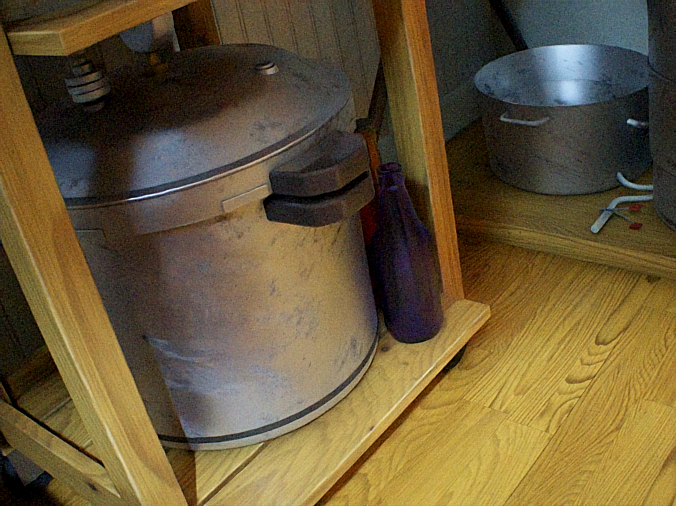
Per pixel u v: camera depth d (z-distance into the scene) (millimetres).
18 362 983
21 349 984
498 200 1318
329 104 706
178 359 708
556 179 1274
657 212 1171
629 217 1199
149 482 638
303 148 656
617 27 1555
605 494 806
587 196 1278
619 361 981
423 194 893
